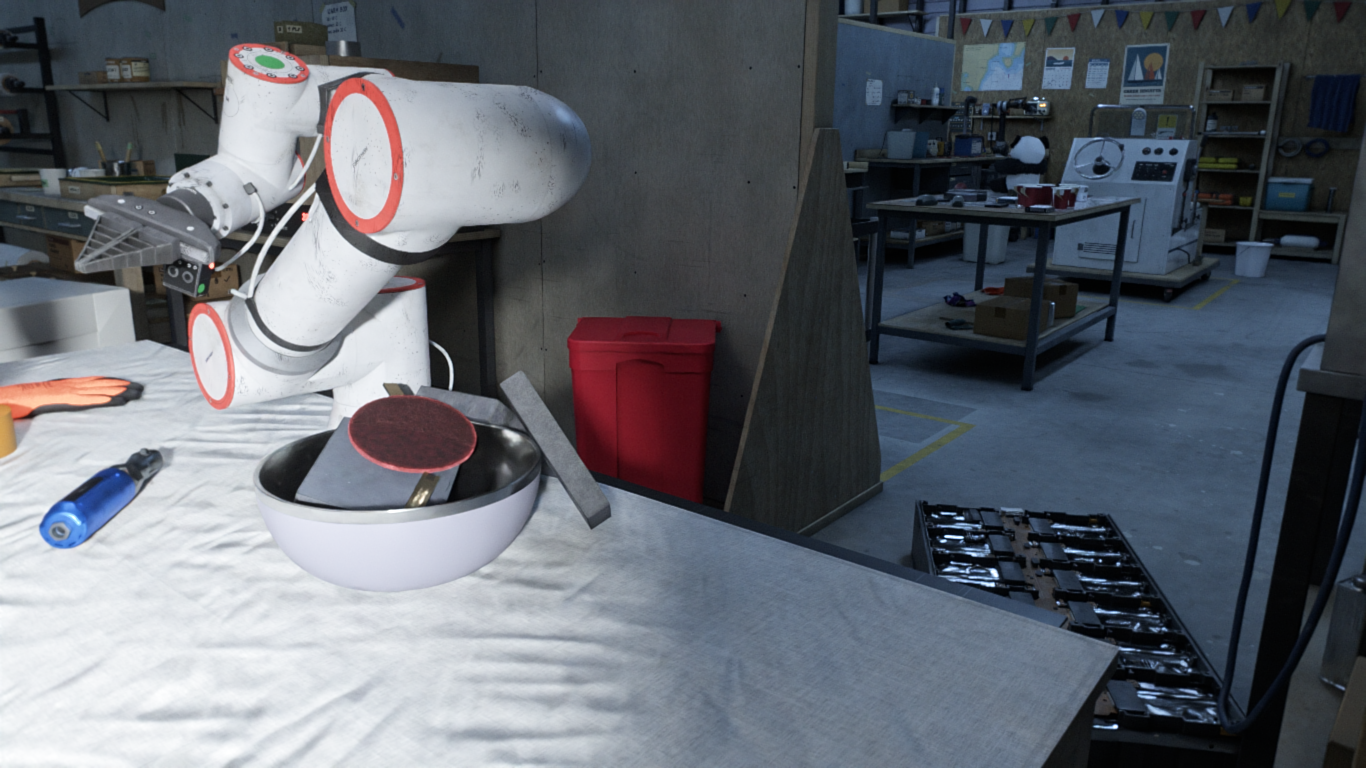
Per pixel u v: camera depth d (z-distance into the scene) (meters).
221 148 1.066
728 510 2.427
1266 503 3.098
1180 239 7.040
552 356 3.242
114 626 0.784
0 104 5.756
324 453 0.894
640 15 2.748
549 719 0.670
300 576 0.874
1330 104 8.745
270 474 0.889
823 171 2.518
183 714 0.669
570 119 0.824
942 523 2.552
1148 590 2.205
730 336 2.771
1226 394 4.382
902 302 6.579
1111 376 4.674
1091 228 7.024
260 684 0.706
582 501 0.870
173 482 1.095
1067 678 0.729
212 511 1.016
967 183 8.816
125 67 4.350
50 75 5.033
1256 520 1.364
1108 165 6.833
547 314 3.218
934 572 2.231
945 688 0.713
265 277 0.950
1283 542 1.216
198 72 4.292
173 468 1.139
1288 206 8.975
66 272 4.669
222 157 1.059
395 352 1.135
